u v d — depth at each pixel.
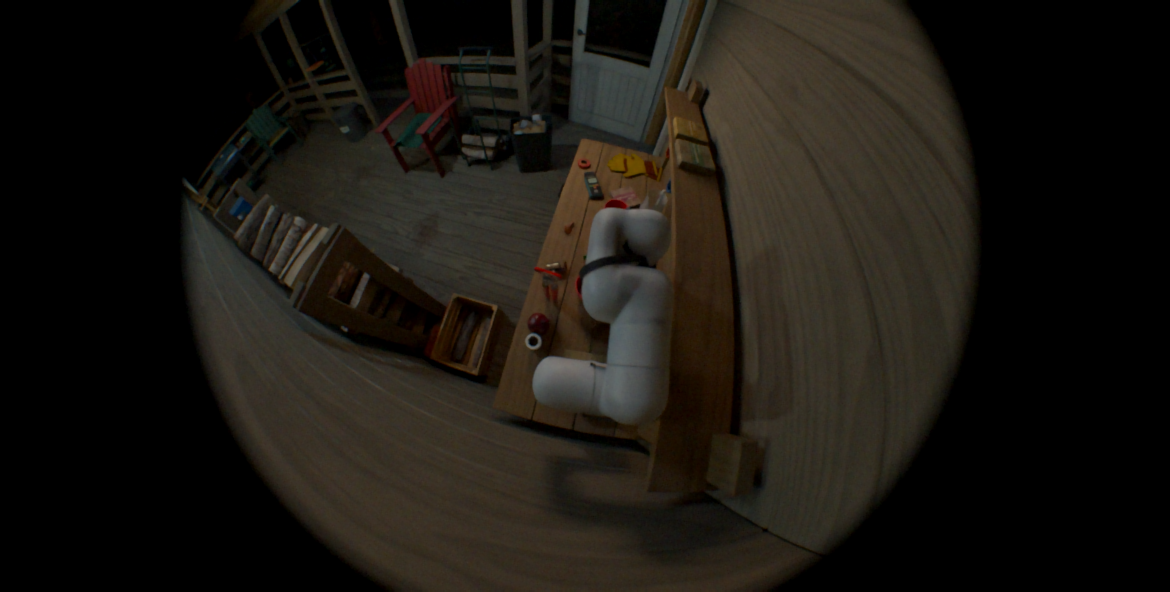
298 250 0.782
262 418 0.097
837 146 0.255
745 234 0.507
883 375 0.126
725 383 0.362
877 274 0.171
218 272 0.264
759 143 0.491
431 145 1.908
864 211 0.203
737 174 0.586
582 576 0.107
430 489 0.192
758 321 0.390
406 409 0.430
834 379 0.191
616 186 1.160
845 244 0.231
